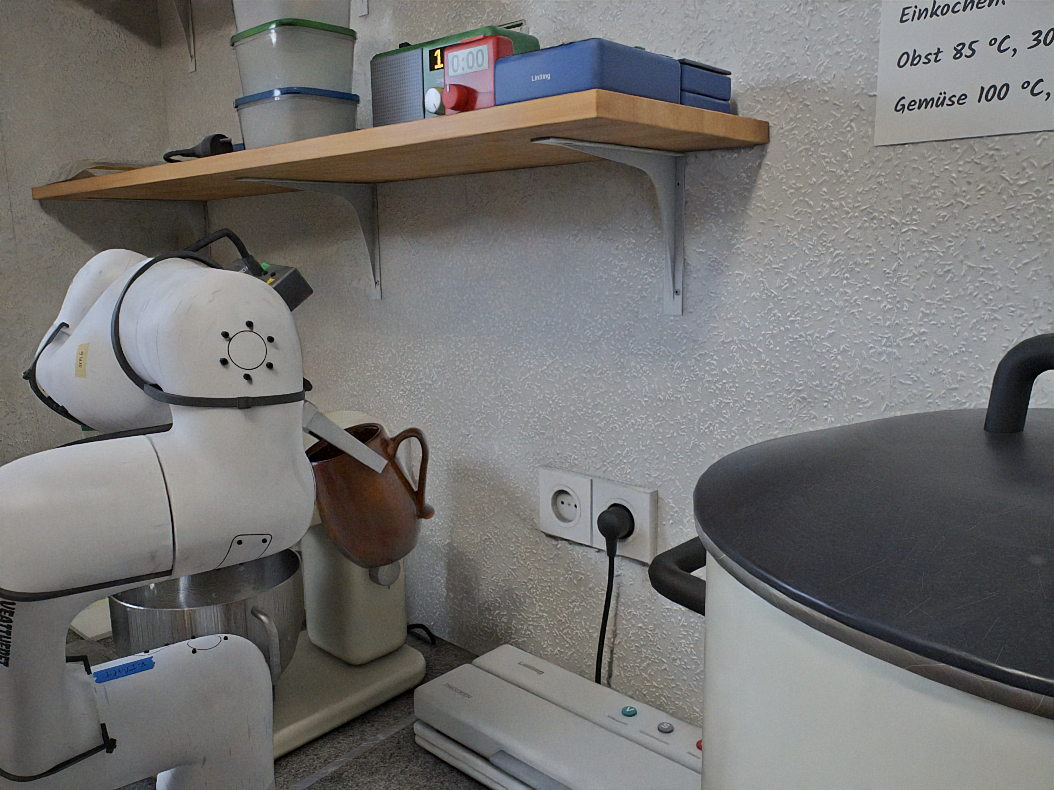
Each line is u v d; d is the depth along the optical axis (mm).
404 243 1148
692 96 714
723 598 347
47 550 399
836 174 732
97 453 428
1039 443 352
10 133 1392
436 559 1197
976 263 666
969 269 670
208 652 581
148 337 451
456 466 1138
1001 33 631
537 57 652
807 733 291
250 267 677
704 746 392
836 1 712
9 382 1432
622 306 910
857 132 715
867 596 266
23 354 1442
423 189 1106
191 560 444
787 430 797
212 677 569
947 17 654
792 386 788
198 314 436
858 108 711
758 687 317
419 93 916
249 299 448
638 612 954
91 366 523
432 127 708
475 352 1081
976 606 249
